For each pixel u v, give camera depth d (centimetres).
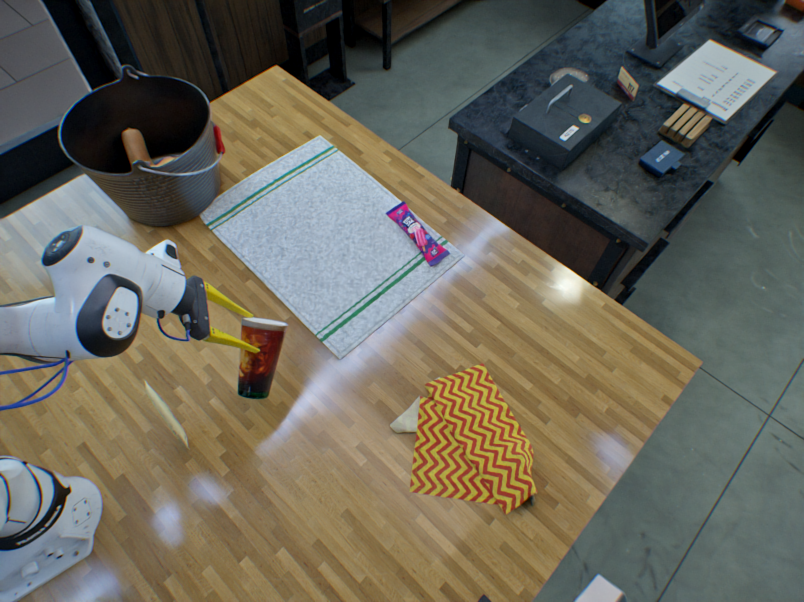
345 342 121.6
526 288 131.0
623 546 179.7
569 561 176.9
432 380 117.9
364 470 107.6
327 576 97.8
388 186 146.8
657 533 182.1
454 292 129.8
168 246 88.8
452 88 297.7
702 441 198.9
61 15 218.3
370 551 100.1
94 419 111.5
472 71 305.7
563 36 165.7
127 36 221.4
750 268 239.9
